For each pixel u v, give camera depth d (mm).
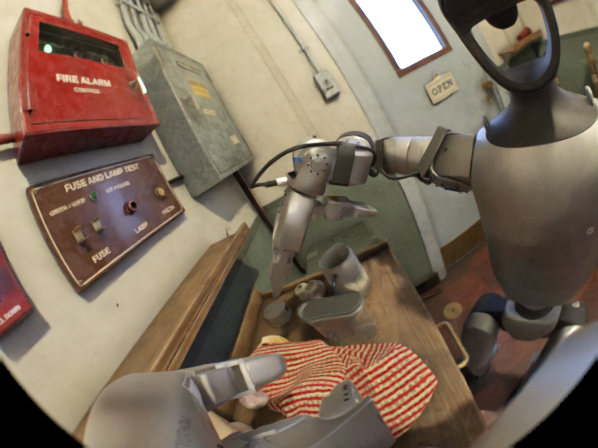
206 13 862
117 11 508
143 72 512
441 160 257
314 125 929
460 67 876
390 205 970
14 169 122
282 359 107
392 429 94
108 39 341
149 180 412
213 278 300
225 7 855
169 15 867
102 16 418
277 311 437
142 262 305
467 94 897
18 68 104
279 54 886
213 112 731
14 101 112
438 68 888
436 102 902
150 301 268
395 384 150
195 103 562
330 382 189
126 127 341
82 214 218
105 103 295
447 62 878
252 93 920
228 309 431
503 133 163
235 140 803
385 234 995
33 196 140
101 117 276
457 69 879
